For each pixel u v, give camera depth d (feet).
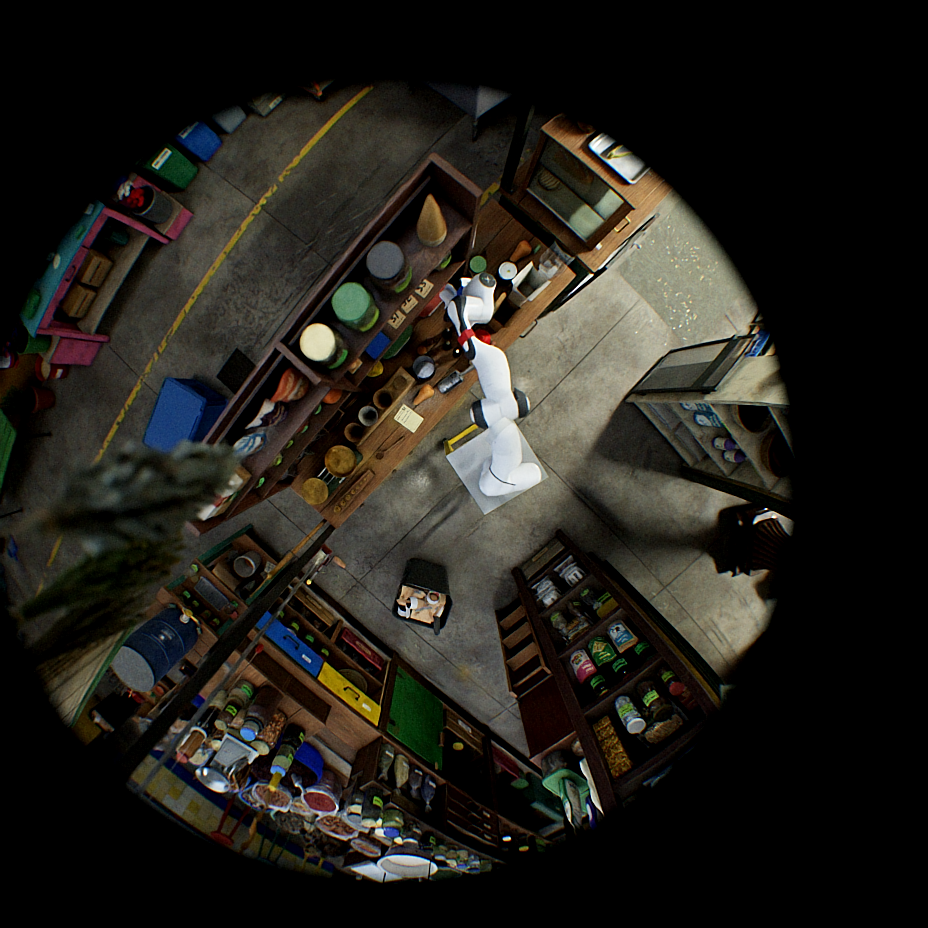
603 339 7.749
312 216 8.054
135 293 9.046
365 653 9.376
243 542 9.511
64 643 1.854
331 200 7.918
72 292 8.038
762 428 4.857
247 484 4.318
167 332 9.149
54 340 8.063
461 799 7.267
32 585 12.083
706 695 3.221
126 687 8.477
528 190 4.780
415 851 5.430
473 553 9.223
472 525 9.074
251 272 8.527
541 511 8.758
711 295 7.107
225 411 3.610
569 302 7.694
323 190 7.888
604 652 5.141
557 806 9.257
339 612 9.800
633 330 7.604
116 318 9.274
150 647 5.909
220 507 4.162
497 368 4.072
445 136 7.253
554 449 8.414
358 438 5.729
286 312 8.621
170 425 8.545
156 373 9.435
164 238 8.393
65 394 10.028
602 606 6.260
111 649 2.938
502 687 9.937
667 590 8.708
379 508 9.328
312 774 7.065
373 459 6.221
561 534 8.490
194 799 12.102
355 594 9.947
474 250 5.310
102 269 8.049
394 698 8.565
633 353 7.708
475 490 6.147
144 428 9.833
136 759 1.963
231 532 10.099
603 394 7.997
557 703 5.729
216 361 9.125
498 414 4.302
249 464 4.260
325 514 6.561
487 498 6.146
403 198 3.061
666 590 8.700
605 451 8.250
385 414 5.670
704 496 8.089
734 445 5.780
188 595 7.591
